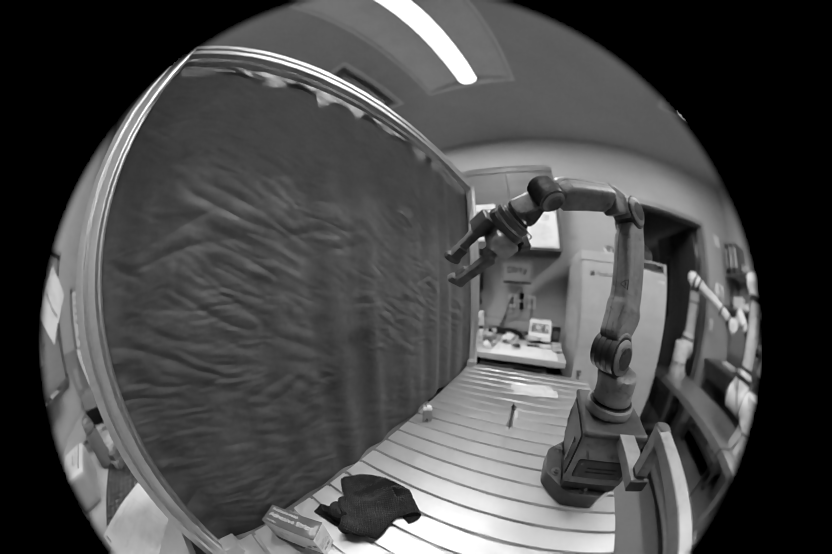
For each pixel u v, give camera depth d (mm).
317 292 427
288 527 266
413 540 322
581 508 292
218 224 235
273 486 356
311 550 272
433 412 806
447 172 804
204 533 169
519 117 945
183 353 220
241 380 311
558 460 423
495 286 1846
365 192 470
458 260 420
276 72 145
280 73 153
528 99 689
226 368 287
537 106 731
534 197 241
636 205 190
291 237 351
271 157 264
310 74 189
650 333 676
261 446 341
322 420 470
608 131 586
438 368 961
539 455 513
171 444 194
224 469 267
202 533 164
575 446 329
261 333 337
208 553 154
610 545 155
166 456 182
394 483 475
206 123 126
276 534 281
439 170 773
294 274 374
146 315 164
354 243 483
